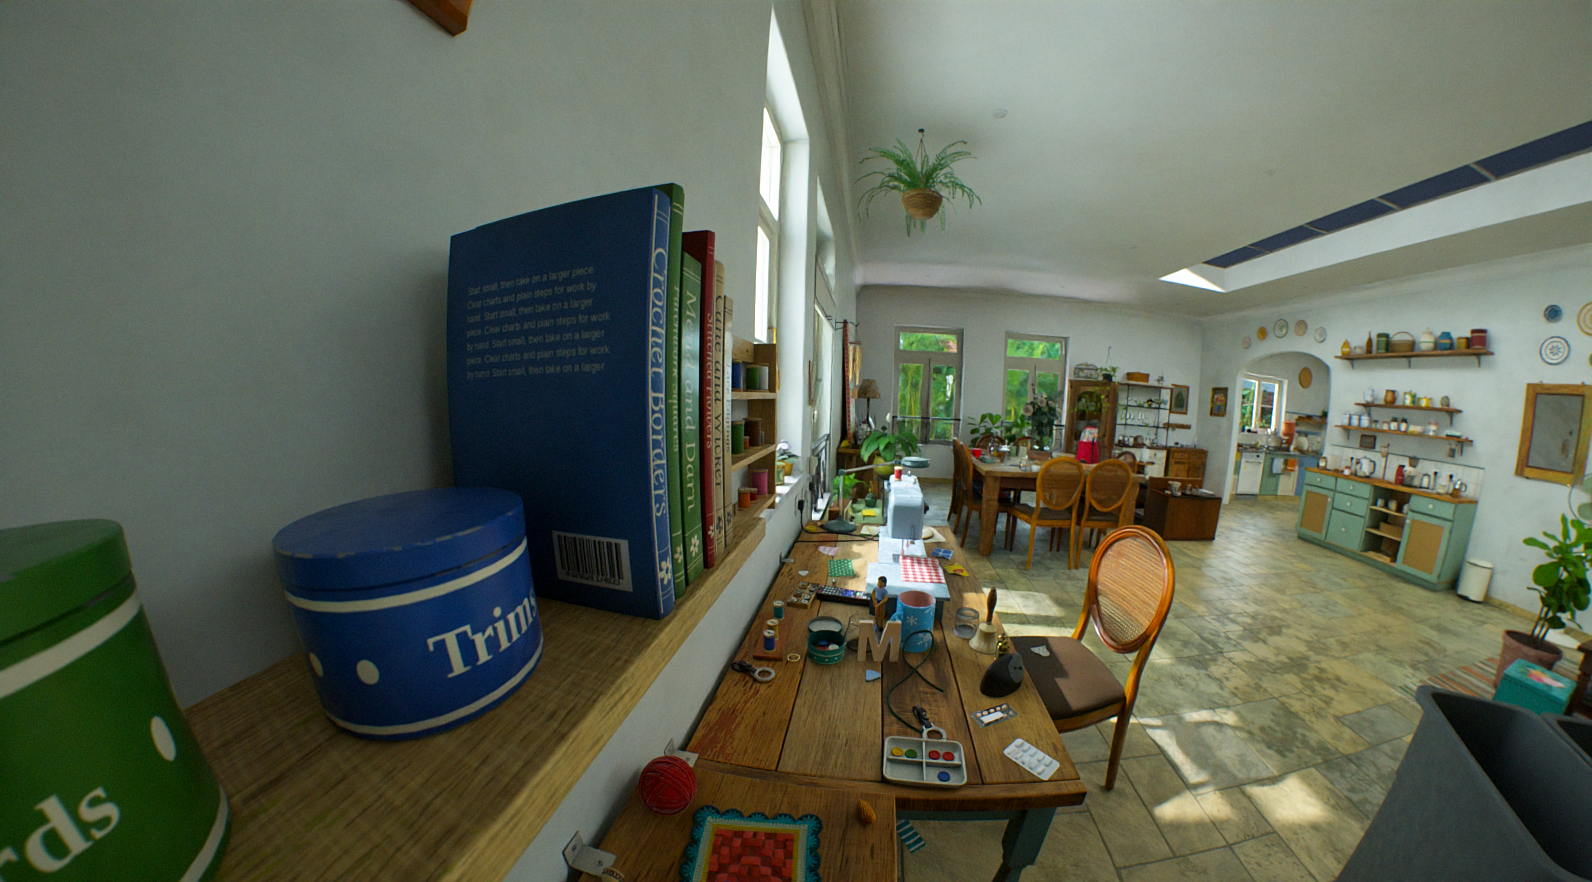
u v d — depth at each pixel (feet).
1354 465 10.487
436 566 0.382
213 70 0.210
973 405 22.338
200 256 0.277
